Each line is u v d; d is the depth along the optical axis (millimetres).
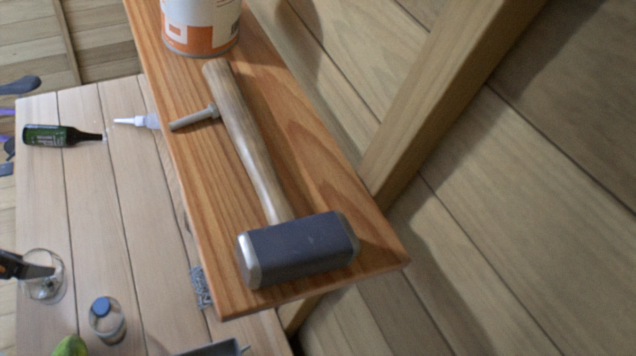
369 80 428
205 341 828
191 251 954
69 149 1163
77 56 2186
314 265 331
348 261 342
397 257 362
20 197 1066
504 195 300
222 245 376
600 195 241
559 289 277
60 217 1024
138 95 1292
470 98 308
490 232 319
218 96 470
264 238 339
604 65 226
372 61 417
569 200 258
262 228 347
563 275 272
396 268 365
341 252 330
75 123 1226
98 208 1037
